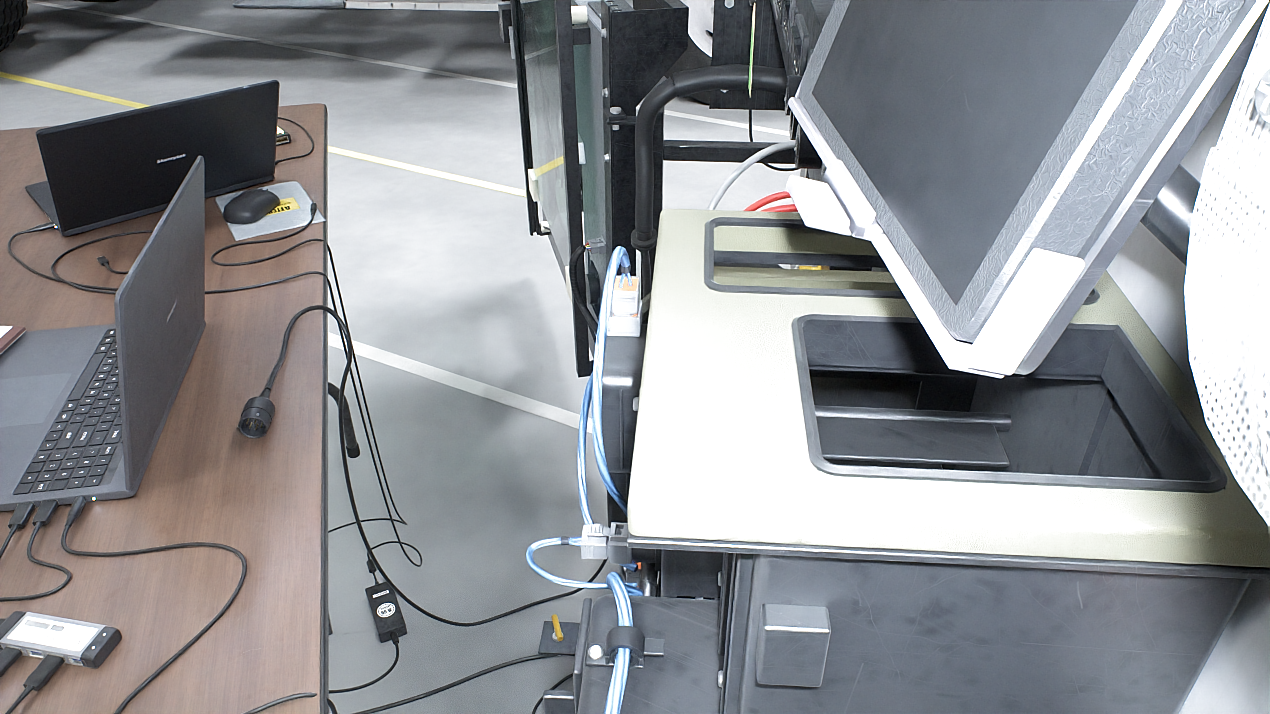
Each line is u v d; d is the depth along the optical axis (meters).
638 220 1.658
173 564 0.896
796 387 0.375
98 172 1.413
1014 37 0.263
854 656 0.369
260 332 1.248
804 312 0.424
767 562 0.344
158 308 0.991
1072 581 0.338
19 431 1.047
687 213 0.513
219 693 0.775
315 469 1.013
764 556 0.343
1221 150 0.387
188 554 0.907
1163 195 0.281
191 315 1.166
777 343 0.402
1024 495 0.321
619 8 1.712
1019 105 0.255
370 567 1.854
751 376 0.381
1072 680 0.369
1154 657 0.358
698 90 1.536
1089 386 0.471
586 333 2.016
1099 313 0.424
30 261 1.417
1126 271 0.468
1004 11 0.270
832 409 0.577
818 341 0.426
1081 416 0.479
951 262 0.274
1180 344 0.414
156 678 0.787
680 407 0.363
